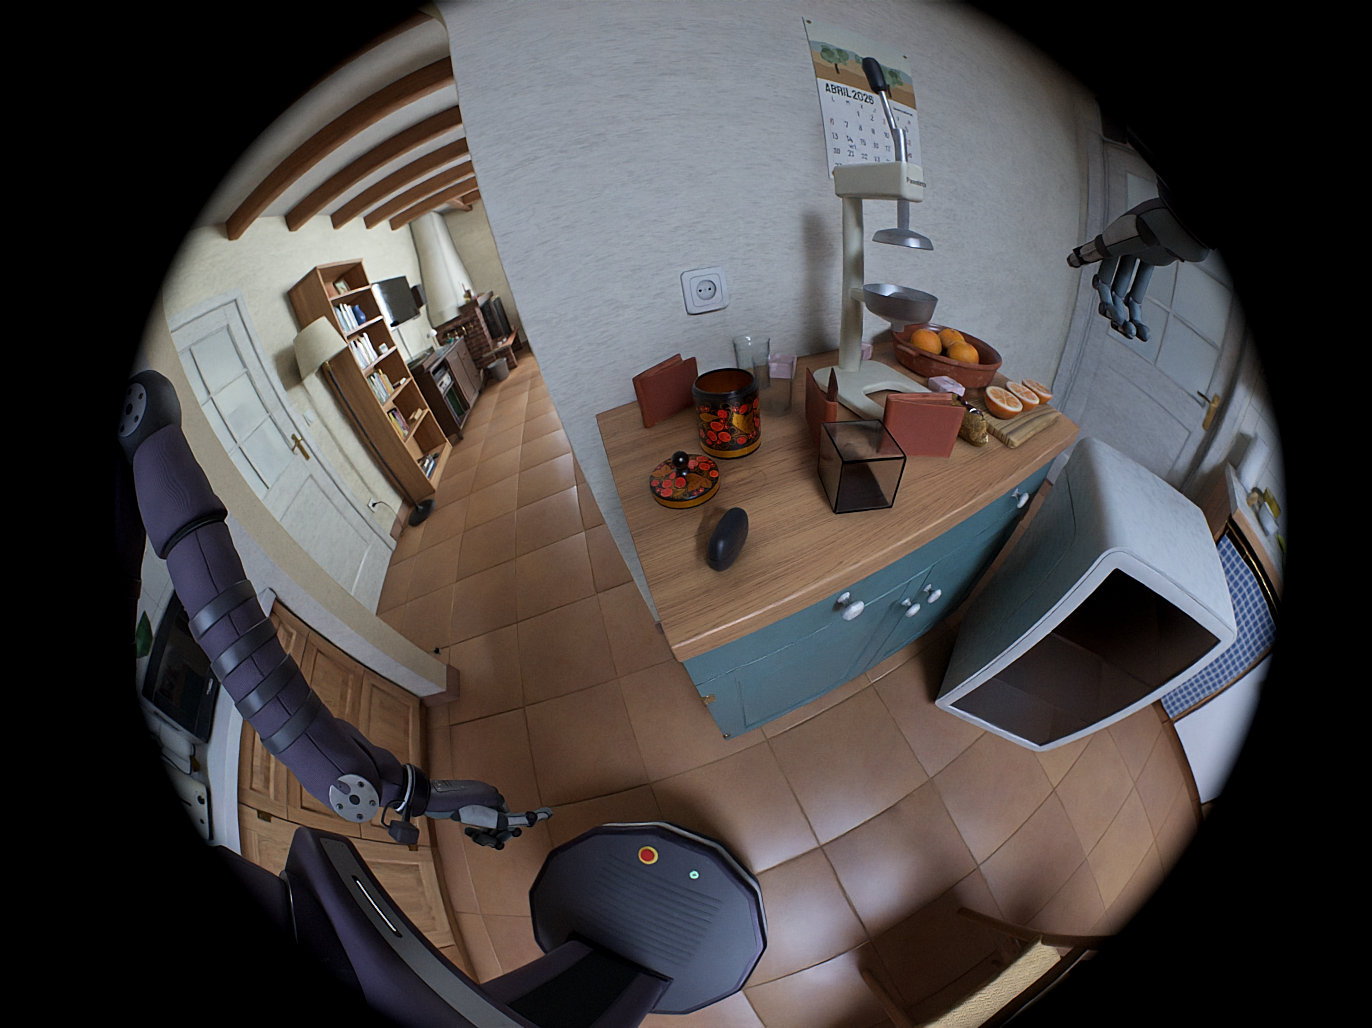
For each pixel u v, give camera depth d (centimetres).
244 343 58.0
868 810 75.4
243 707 7.6
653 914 47.8
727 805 84.9
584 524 176.3
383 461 175.4
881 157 41.5
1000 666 62.0
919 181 25.9
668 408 58.4
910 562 47.7
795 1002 31.3
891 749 86.9
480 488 217.8
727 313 61.2
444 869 64.4
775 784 87.3
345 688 70.0
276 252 59.8
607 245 45.6
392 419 190.6
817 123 35.5
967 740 80.8
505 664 126.7
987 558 78.3
